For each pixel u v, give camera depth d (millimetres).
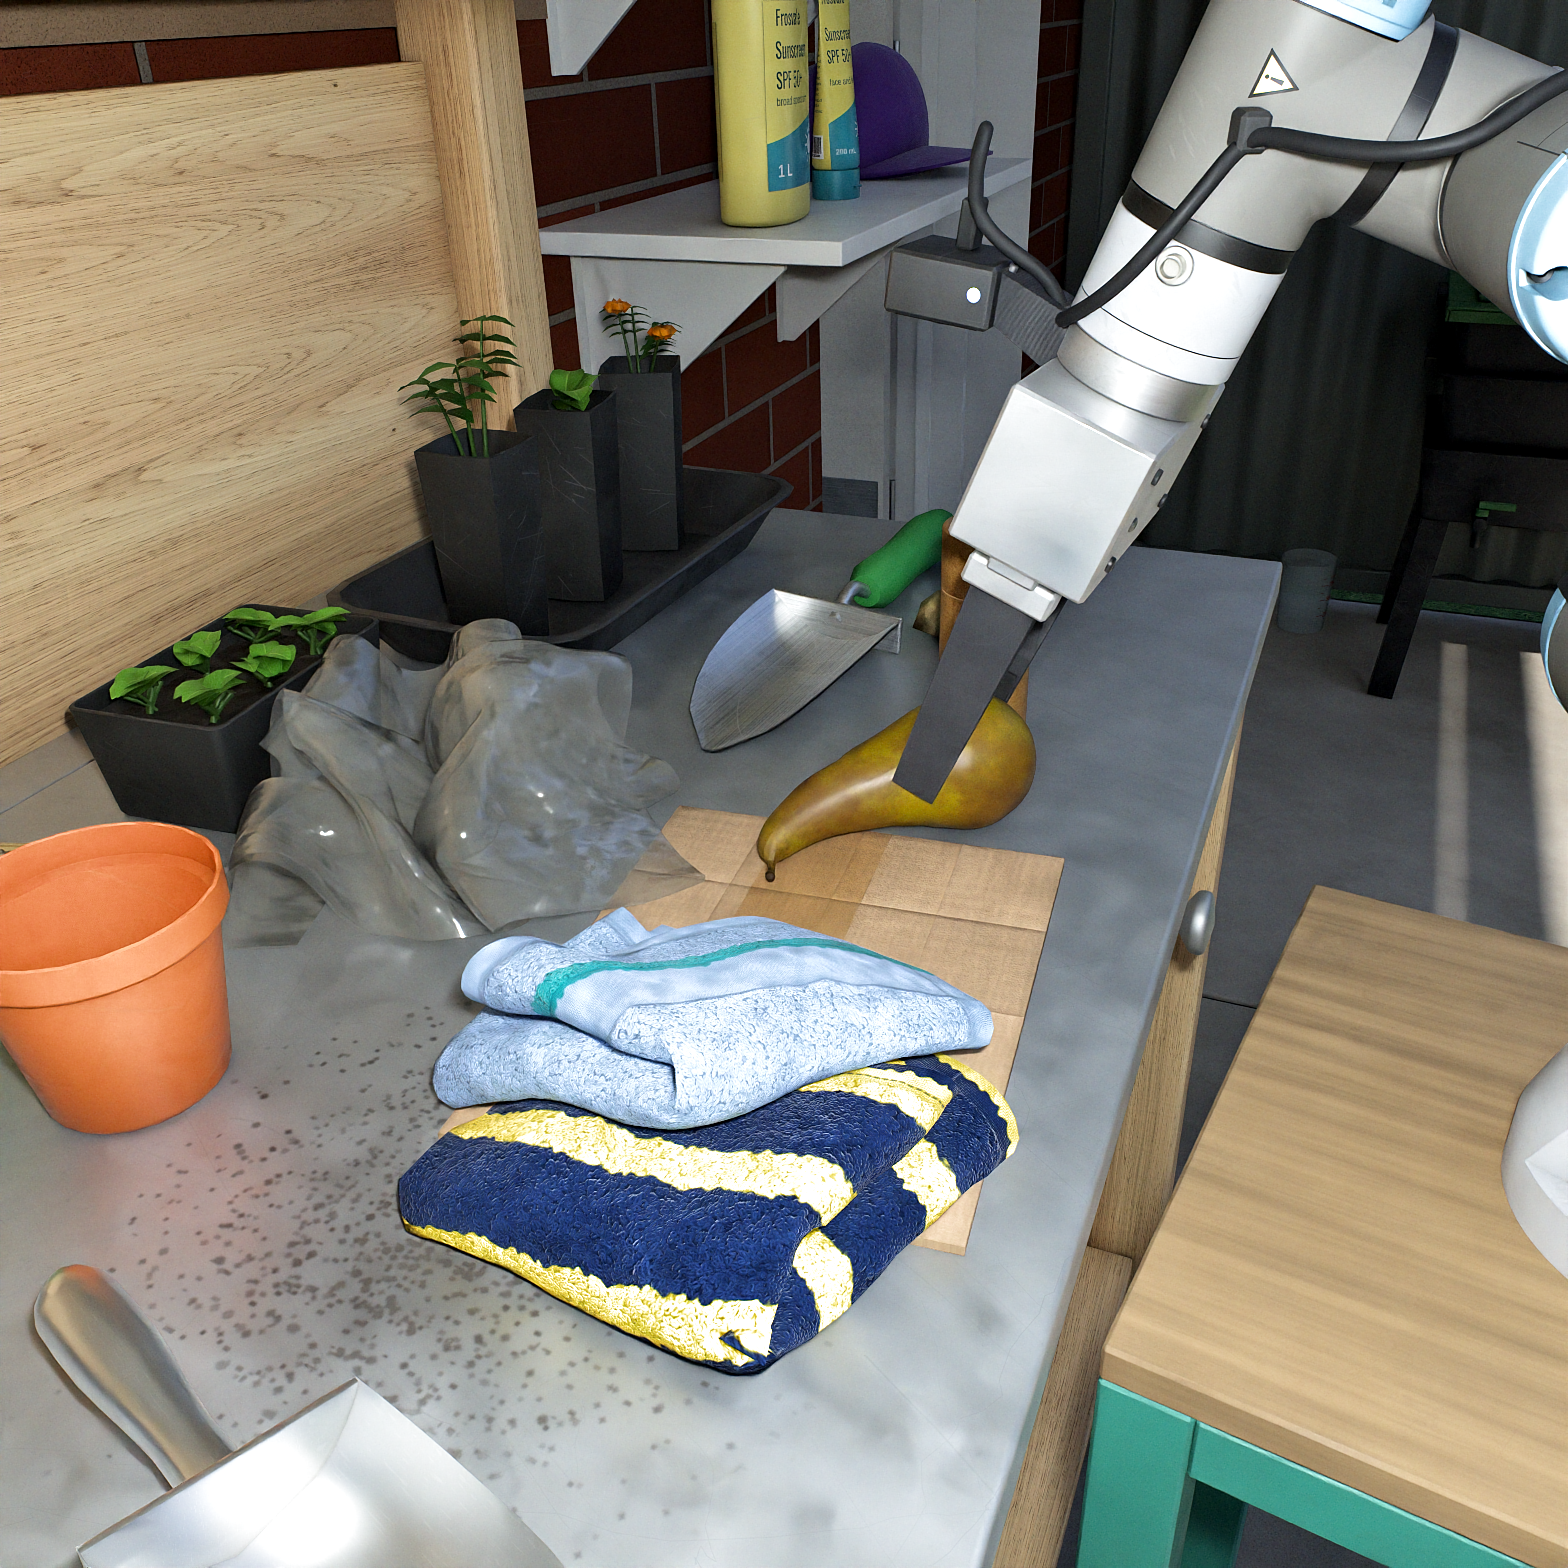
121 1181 457
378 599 827
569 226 1147
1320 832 2213
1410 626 2550
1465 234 401
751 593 890
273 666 663
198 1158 466
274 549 865
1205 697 743
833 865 603
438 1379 388
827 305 1588
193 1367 394
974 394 2779
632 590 892
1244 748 2461
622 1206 397
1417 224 448
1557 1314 453
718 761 696
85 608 743
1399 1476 407
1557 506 2367
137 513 764
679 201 1266
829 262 1049
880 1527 347
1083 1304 1133
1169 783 665
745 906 577
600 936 526
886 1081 429
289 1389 387
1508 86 424
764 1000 416
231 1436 375
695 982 421
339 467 907
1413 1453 412
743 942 457
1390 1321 452
